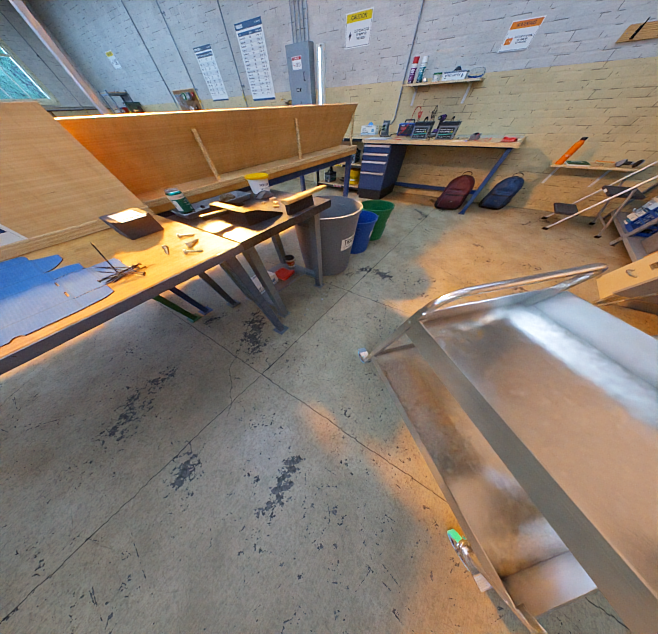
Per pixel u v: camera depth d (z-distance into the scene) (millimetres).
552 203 2399
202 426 931
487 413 327
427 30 1858
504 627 551
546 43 1624
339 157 1555
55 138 532
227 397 1021
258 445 870
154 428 933
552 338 489
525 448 275
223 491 769
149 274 476
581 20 1487
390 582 609
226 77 3132
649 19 1374
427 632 550
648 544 263
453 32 1798
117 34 3475
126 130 676
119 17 3215
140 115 669
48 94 4574
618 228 1935
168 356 1207
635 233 1747
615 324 425
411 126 2319
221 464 828
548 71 1719
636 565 252
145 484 793
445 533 674
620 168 1806
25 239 563
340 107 1314
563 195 2295
